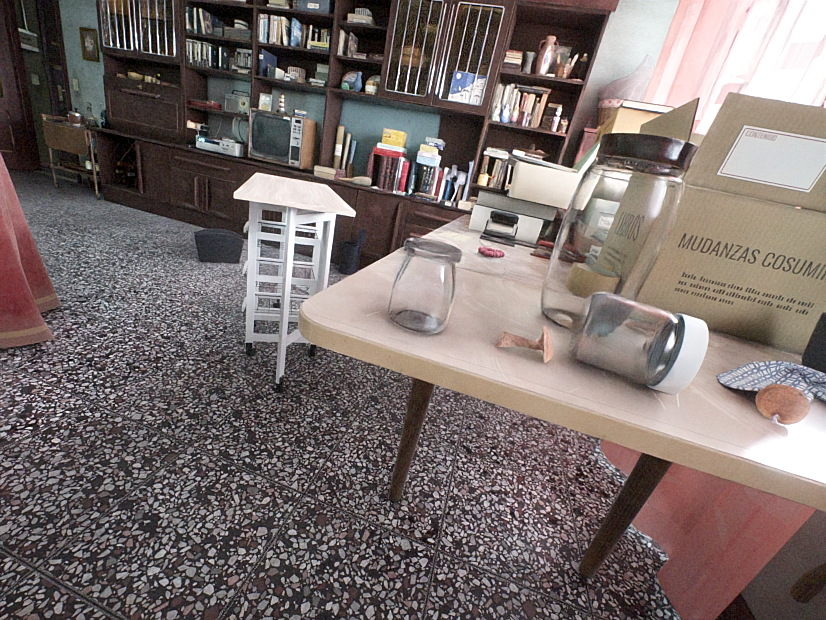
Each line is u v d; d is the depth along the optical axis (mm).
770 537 700
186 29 3078
